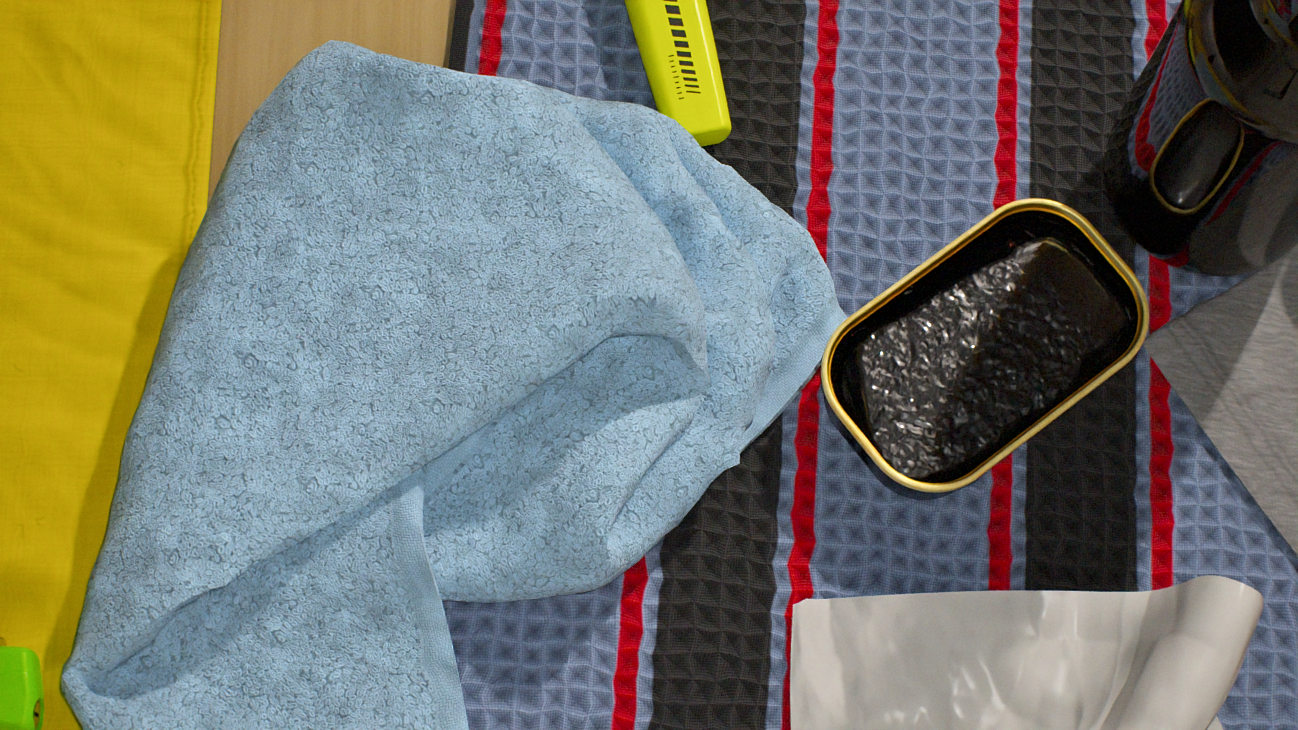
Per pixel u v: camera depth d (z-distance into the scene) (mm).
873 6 687
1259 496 634
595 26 680
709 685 608
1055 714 581
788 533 624
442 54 677
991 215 637
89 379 632
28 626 606
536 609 613
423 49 677
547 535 592
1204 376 646
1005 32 687
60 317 638
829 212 661
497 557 598
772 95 674
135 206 652
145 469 598
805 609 612
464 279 600
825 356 618
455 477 610
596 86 672
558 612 613
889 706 593
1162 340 650
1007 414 622
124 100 664
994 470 635
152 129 661
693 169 645
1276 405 644
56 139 659
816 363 631
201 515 585
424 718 596
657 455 596
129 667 594
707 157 647
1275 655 619
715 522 624
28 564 612
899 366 625
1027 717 582
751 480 630
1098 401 644
